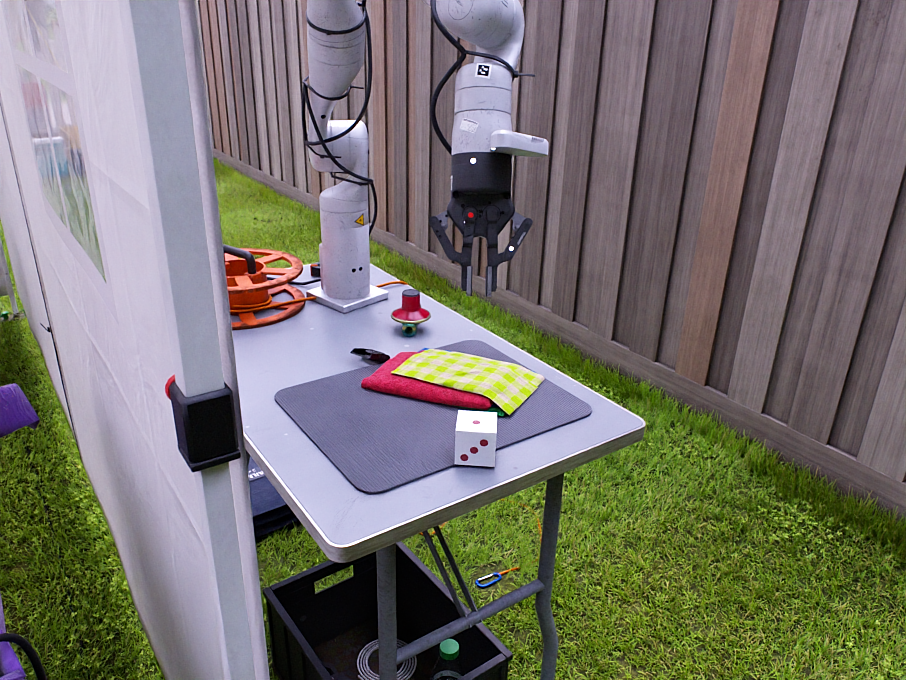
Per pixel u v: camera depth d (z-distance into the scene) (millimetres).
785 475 2108
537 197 2864
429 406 1060
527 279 3028
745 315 2195
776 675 1516
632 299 2580
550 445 979
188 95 391
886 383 1888
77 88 745
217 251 448
